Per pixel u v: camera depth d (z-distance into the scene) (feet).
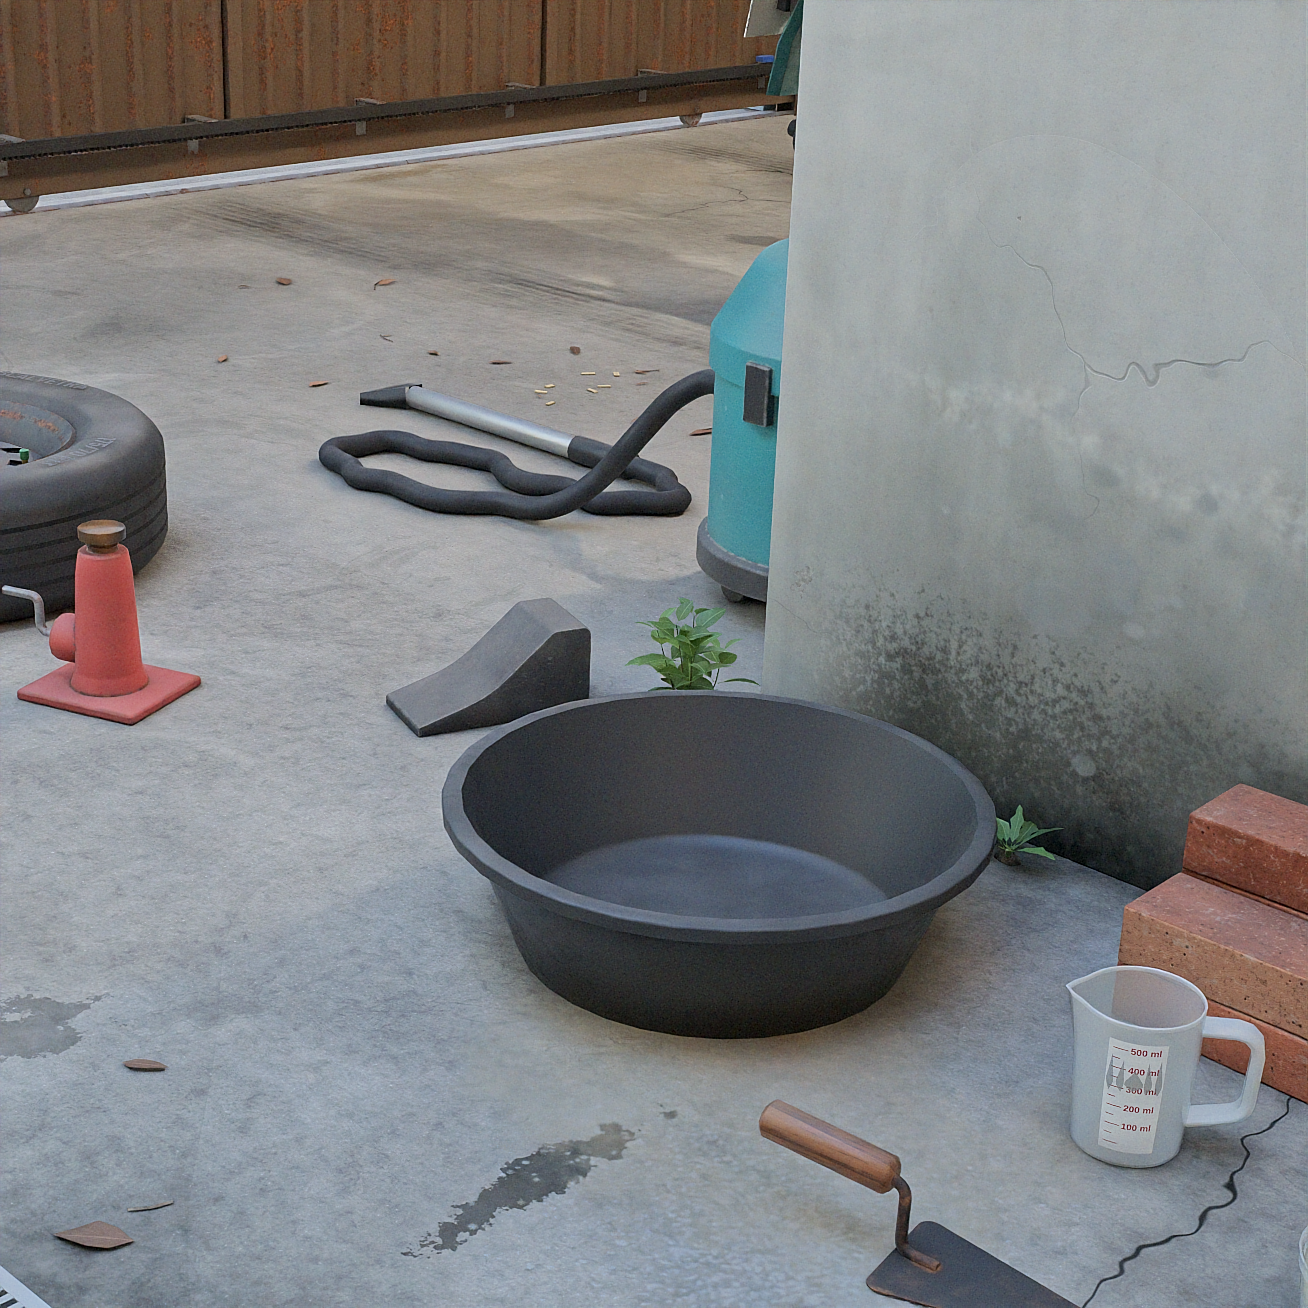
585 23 19.279
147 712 7.975
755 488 8.751
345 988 6.331
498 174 17.950
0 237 15.107
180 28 16.345
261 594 9.149
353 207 16.504
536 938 6.226
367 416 11.552
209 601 9.054
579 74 19.323
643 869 7.014
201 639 8.678
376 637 8.768
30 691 8.057
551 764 6.983
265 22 16.863
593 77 19.525
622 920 5.827
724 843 7.165
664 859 7.082
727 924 5.805
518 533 9.965
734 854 7.133
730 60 20.710
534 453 11.075
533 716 6.978
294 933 6.606
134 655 8.071
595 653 8.704
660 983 6.034
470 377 12.322
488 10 18.460
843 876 6.993
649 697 7.162
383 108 17.524
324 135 17.500
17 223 15.538
